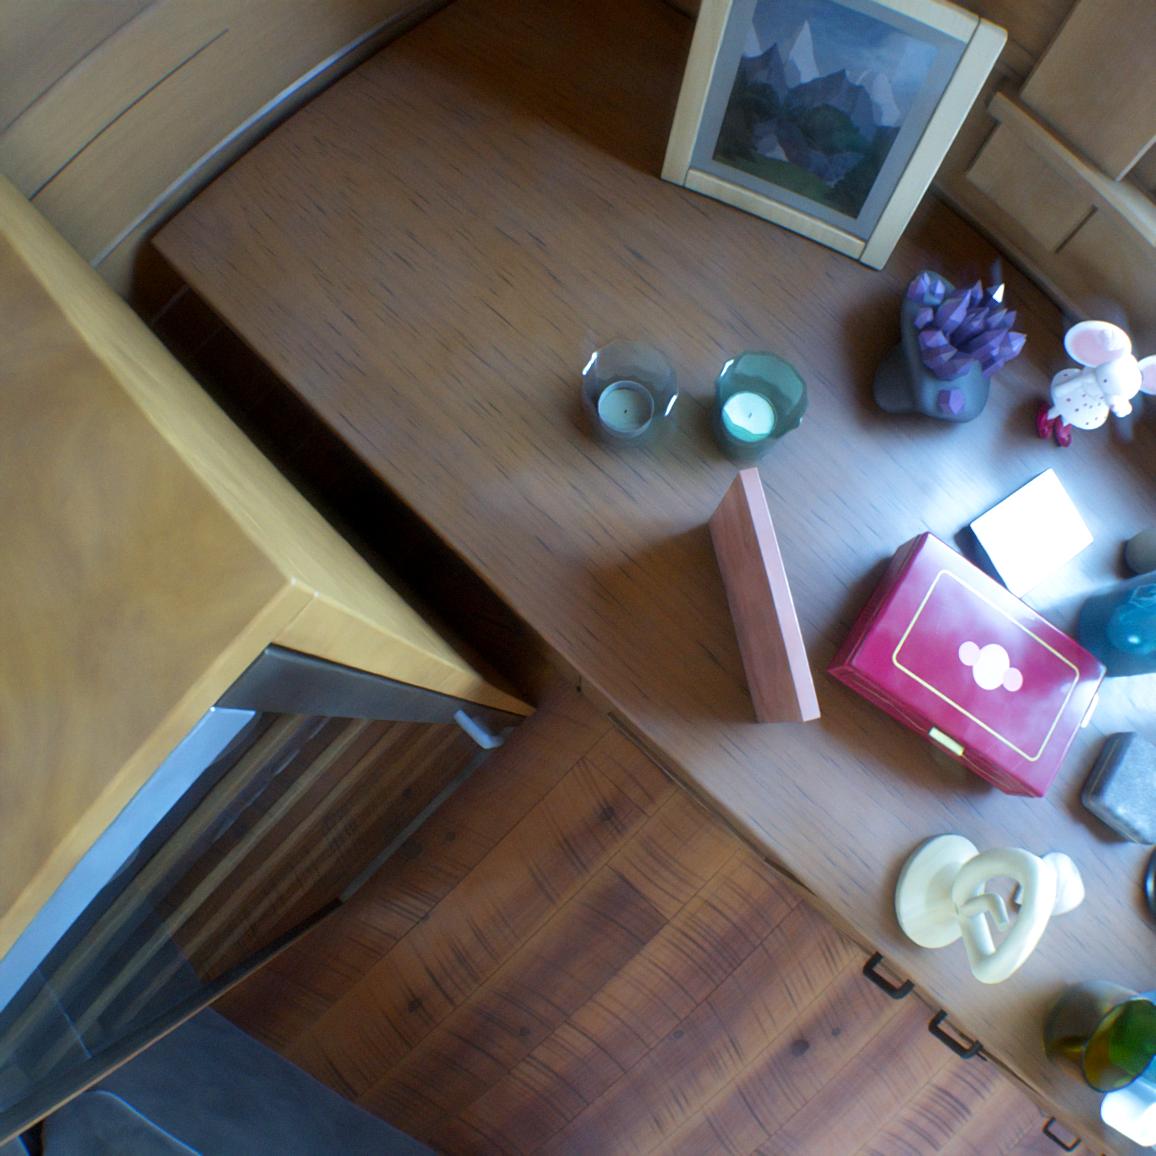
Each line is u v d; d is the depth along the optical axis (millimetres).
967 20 414
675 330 635
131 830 230
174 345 817
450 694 552
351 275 638
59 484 206
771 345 635
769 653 515
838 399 630
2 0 354
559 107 667
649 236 647
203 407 457
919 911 552
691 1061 1409
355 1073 1391
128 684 198
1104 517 621
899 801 585
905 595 541
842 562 611
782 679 496
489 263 641
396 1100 1384
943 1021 1276
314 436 1242
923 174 541
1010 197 579
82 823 193
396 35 701
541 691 1508
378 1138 1233
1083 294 619
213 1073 1124
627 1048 1412
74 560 203
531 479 615
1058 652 537
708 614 603
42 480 206
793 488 618
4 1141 408
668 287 641
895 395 598
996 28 414
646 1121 1388
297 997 1411
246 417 1048
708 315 638
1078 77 433
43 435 208
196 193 673
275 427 1129
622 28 684
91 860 217
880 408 629
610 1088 1398
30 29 394
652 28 685
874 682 535
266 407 1071
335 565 354
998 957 434
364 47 684
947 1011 564
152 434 208
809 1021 1423
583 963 1436
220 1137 976
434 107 666
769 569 481
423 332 631
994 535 597
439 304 635
